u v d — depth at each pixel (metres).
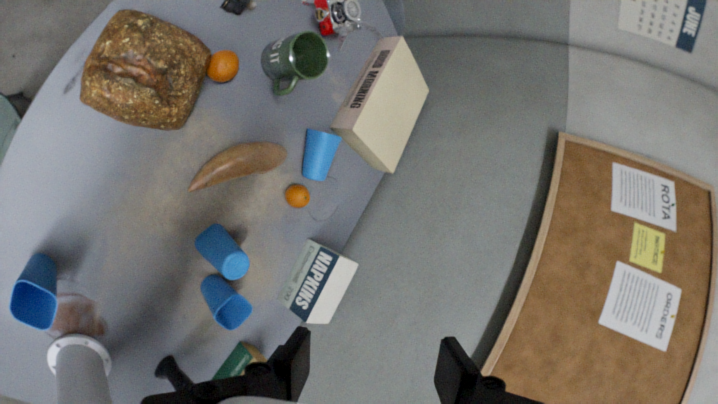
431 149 0.772
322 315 0.569
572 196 0.503
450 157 0.730
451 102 0.823
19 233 0.154
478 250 0.580
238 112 0.396
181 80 0.245
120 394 0.295
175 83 0.238
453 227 0.635
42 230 0.185
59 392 0.142
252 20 0.348
